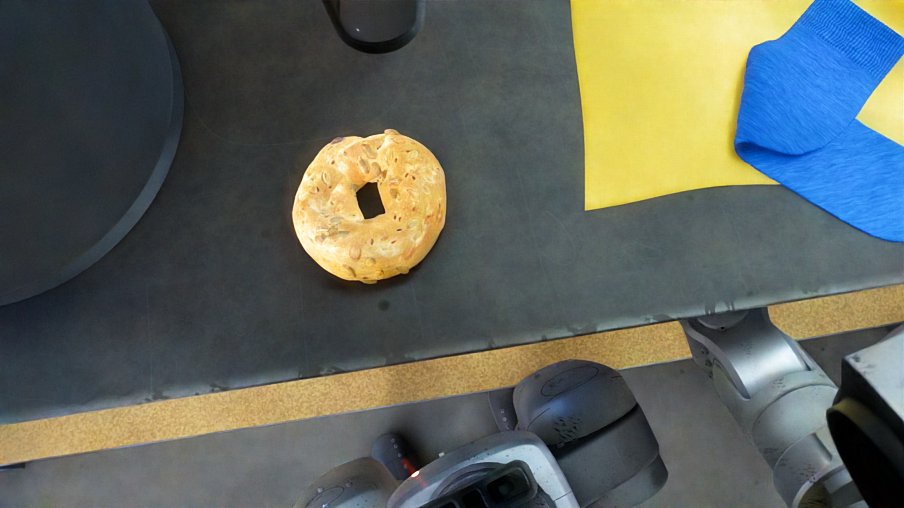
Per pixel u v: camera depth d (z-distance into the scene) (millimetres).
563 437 540
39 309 390
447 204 405
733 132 415
